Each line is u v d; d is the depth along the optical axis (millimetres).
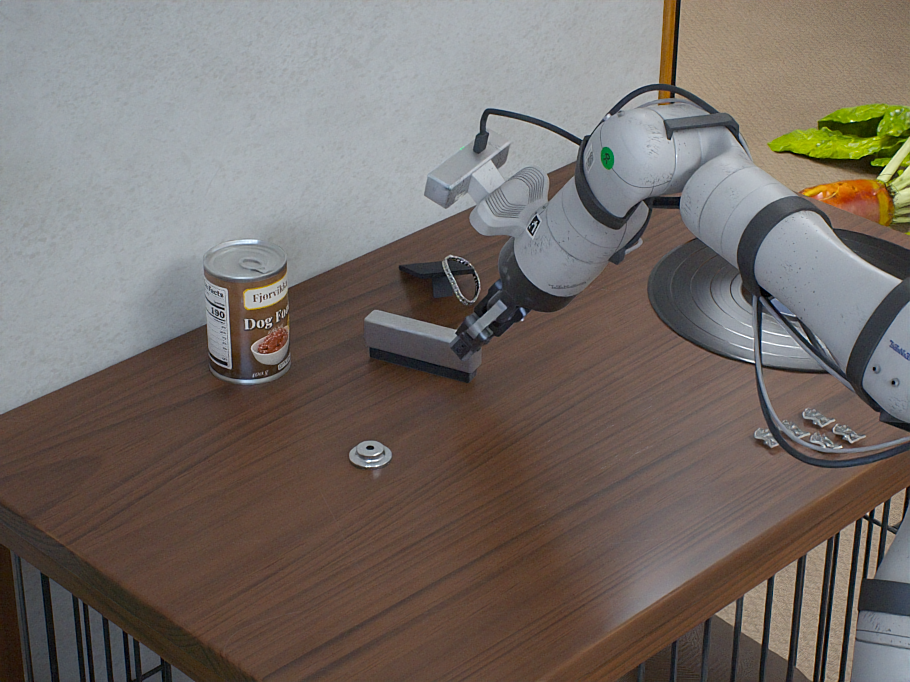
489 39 2236
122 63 1902
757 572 1819
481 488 1819
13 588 1958
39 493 1813
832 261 1531
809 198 2298
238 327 1936
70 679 2135
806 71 4391
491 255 2185
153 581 1706
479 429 1900
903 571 1485
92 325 1987
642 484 1825
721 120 1676
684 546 1747
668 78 2466
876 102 4255
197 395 1949
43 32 1830
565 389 1959
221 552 1739
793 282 1551
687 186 1639
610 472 1841
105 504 1799
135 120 1936
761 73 4383
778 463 1854
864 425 1907
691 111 1698
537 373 1983
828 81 4346
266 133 2056
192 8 1936
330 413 1923
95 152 1916
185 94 1967
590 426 1904
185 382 1969
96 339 1996
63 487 1821
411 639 1642
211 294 1935
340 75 2099
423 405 1934
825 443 1869
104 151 1923
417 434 1892
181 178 2000
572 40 2332
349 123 2132
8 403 1949
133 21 1894
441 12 2170
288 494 1811
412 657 1623
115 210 1957
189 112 1978
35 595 2059
